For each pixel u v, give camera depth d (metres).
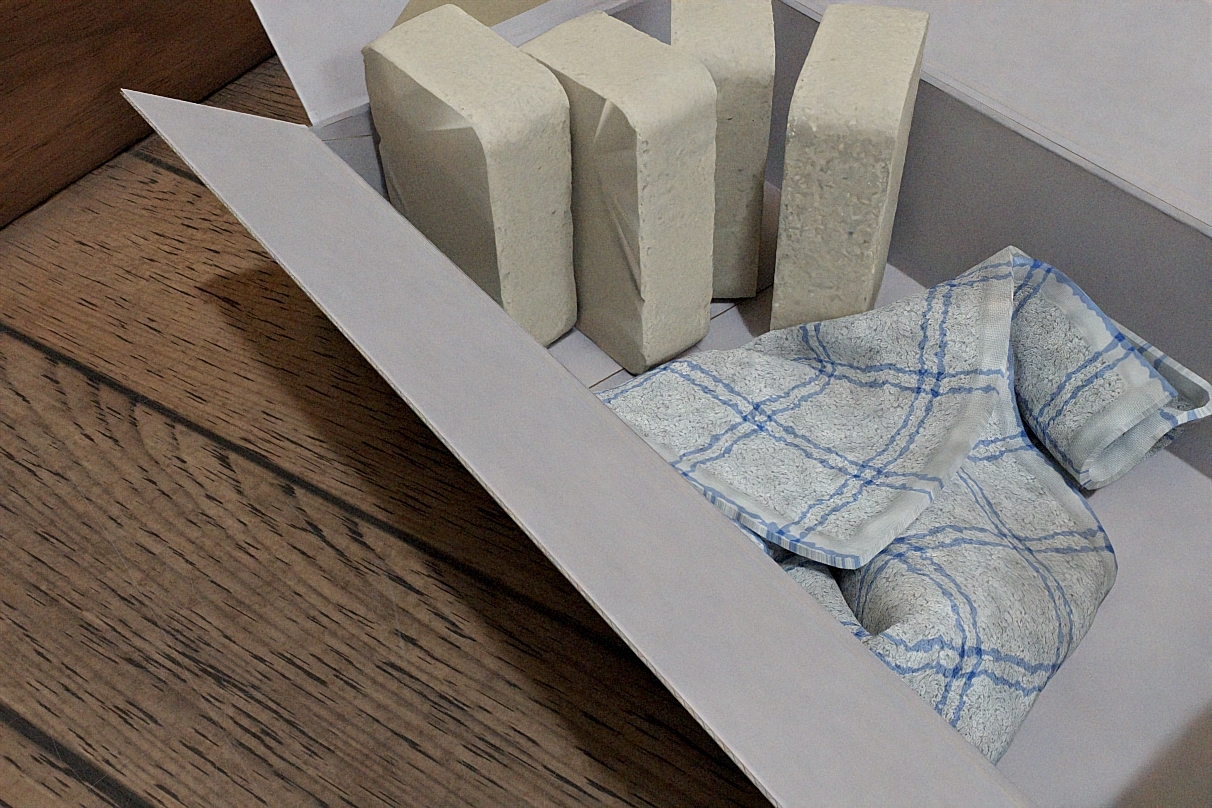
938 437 0.452
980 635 0.376
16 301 0.567
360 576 0.458
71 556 0.464
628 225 0.464
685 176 0.459
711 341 0.550
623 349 0.524
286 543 0.469
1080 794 0.396
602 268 0.501
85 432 0.509
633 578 0.292
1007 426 0.491
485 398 0.342
